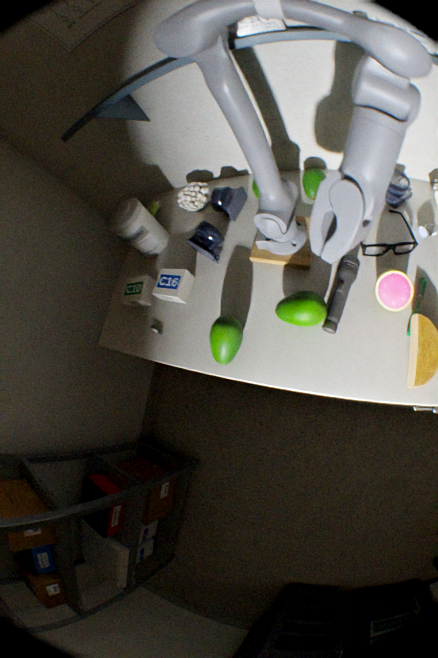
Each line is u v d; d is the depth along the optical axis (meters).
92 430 1.041
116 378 1.200
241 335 0.435
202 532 1.096
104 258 1.045
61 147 0.531
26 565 0.309
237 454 1.201
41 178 0.635
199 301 0.549
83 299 0.966
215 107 0.398
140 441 1.346
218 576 0.910
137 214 0.524
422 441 0.754
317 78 0.243
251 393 1.283
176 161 0.616
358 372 0.358
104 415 1.122
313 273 0.449
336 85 0.241
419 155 0.296
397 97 0.077
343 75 0.205
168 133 0.503
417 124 0.215
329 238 0.271
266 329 0.460
